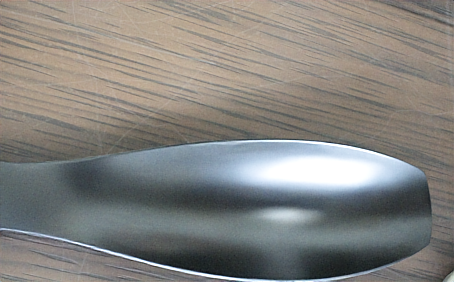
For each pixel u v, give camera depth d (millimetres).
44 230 193
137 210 204
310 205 216
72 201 197
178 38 223
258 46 230
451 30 252
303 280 203
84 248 201
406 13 248
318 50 235
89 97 211
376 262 206
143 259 198
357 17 242
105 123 210
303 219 215
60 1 214
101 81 213
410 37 246
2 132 202
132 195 204
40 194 194
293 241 213
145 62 218
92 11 217
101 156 201
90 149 208
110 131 210
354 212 214
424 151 239
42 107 206
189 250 205
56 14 213
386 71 241
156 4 223
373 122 235
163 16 223
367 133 234
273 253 210
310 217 215
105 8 218
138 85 216
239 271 203
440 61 248
